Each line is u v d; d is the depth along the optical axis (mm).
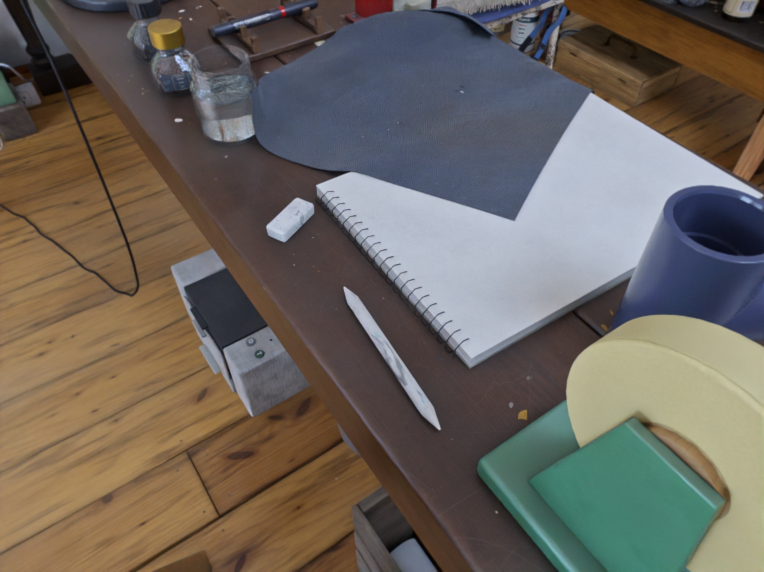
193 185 523
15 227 1551
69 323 1342
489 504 335
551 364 397
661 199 491
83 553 1015
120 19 734
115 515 1057
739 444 204
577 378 264
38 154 1759
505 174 512
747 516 216
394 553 942
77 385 1234
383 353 395
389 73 635
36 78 1916
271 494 1079
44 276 1437
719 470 217
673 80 1945
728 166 1708
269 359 1087
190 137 571
